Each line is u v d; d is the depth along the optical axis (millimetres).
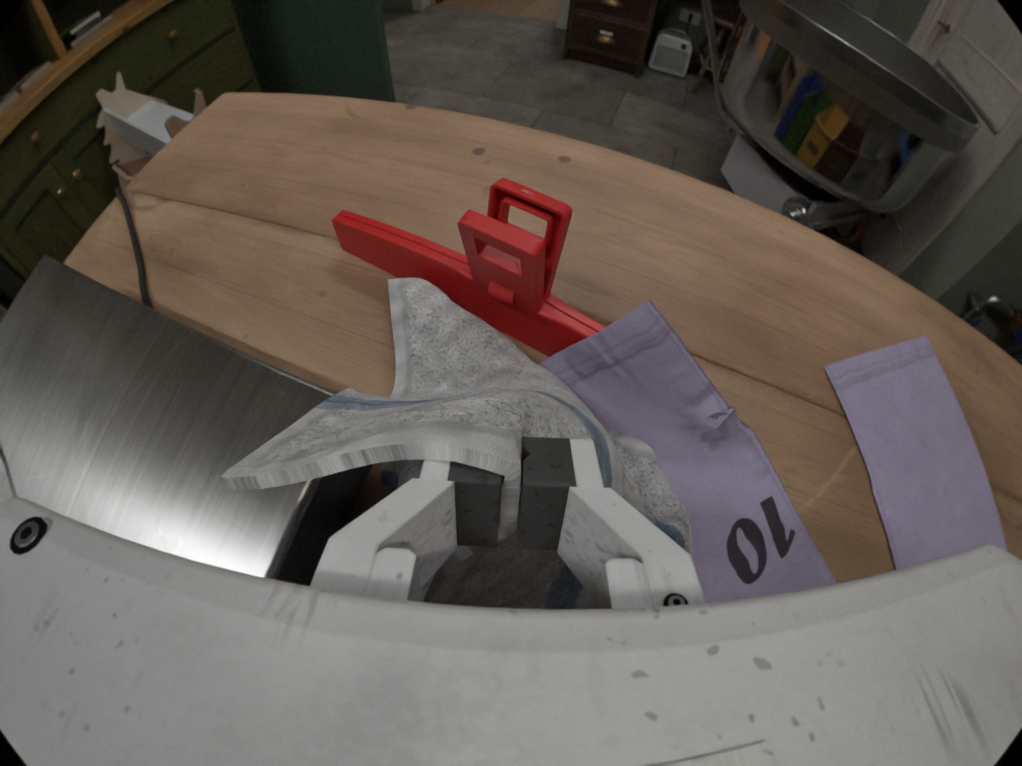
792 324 267
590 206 301
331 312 256
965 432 234
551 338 229
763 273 284
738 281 279
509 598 149
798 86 813
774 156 1045
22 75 609
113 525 131
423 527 71
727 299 272
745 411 239
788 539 204
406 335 222
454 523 80
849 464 226
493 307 235
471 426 84
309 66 1495
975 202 745
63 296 177
